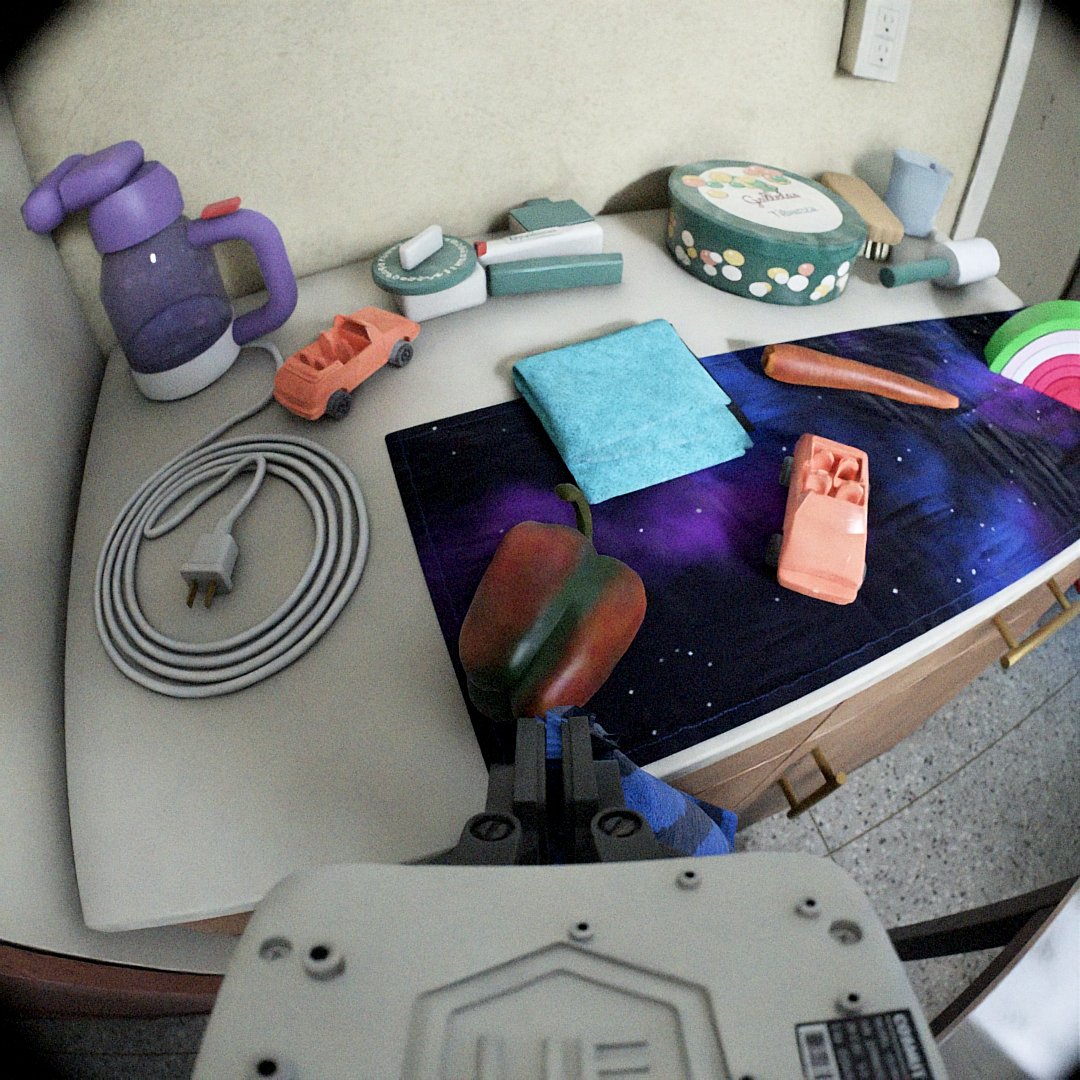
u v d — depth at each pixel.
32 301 0.356
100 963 0.251
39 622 0.316
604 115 0.530
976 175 0.699
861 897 0.084
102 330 0.491
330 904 0.085
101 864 0.252
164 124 0.377
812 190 0.547
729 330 0.501
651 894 0.088
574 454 0.390
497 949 0.078
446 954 0.076
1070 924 0.335
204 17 0.319
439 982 0.071
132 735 0.297
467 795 0.293
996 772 1.111
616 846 0.121
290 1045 0.058
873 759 1.072
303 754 0.300
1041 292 1.372
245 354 0.482
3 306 0.309
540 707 0.266
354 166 0.488
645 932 0.080
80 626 0.333
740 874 0.091
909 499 0.402
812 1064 0.054
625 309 0.513
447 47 0.428
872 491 0.405
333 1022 0.063
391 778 0.296
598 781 0.153
